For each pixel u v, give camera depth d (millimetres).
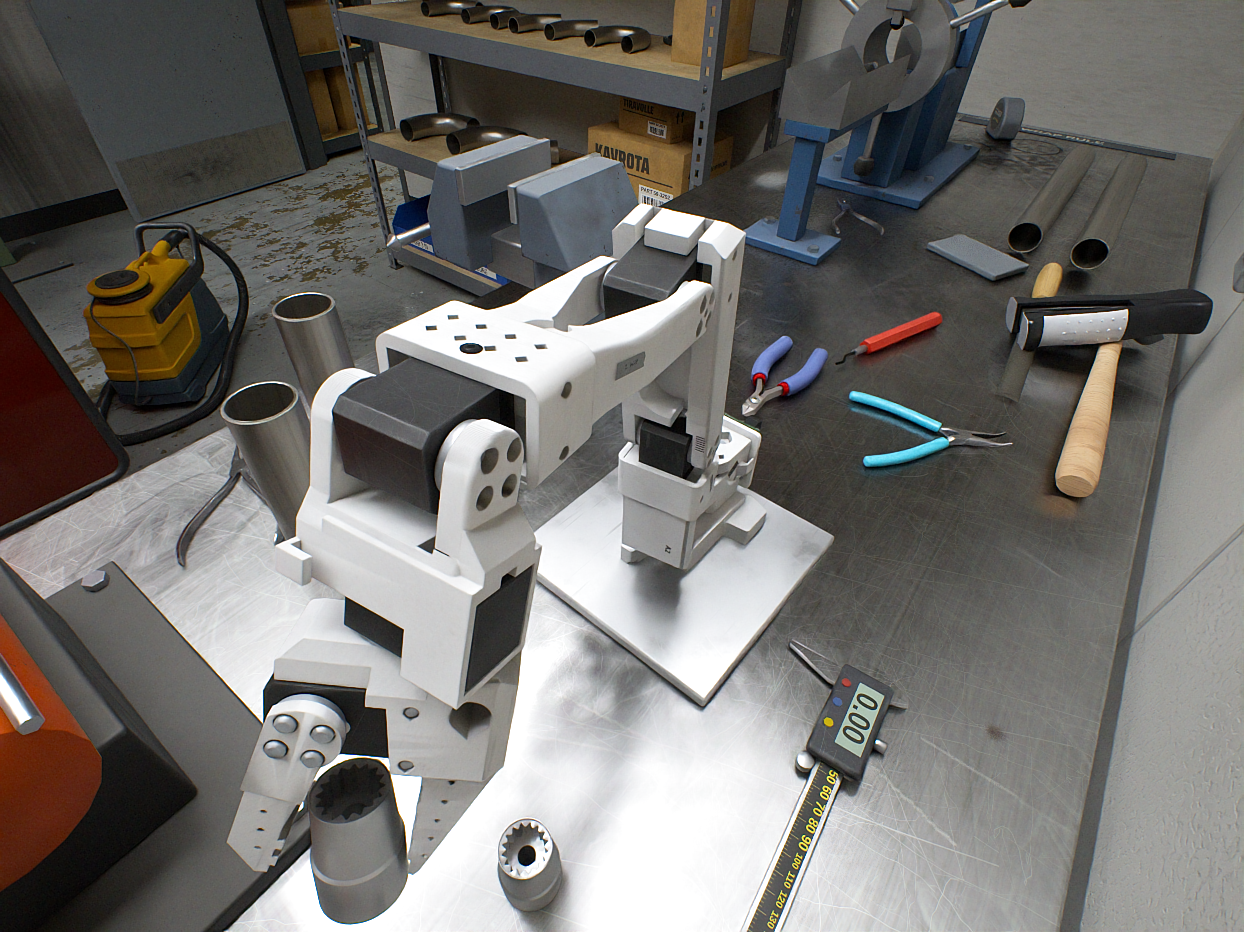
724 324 283
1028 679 406
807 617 436
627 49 1729
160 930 289
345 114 3780
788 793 352
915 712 388
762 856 329
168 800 316
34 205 2867
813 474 542
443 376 162
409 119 2344
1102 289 807
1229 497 434
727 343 299
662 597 433
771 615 426
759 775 359
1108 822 366
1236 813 268
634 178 1857
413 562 153
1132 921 298
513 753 364
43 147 2808
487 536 153
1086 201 1034
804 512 509
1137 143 1413
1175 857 292
